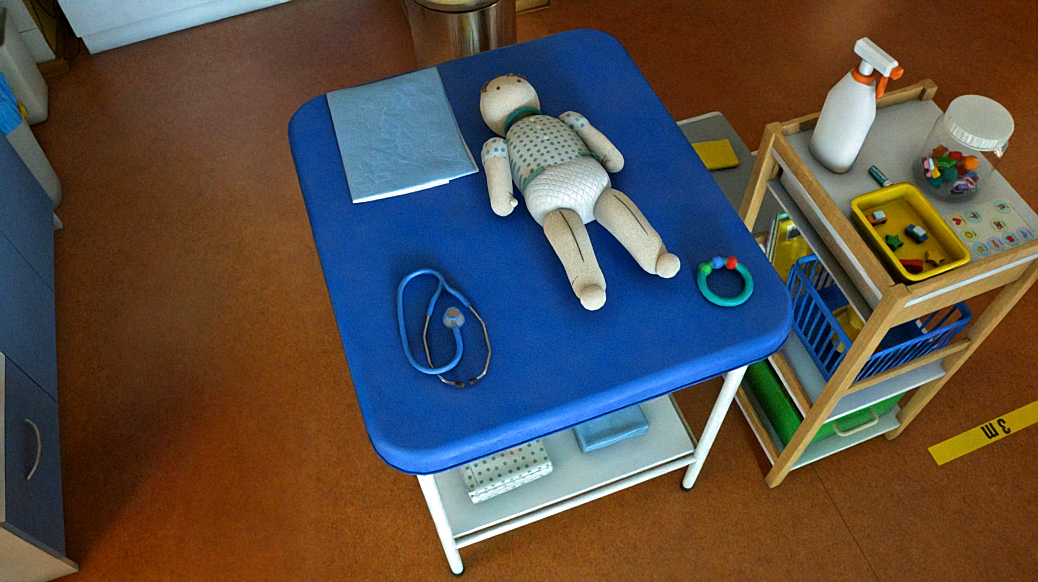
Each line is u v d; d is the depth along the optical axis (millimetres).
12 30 2548
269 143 2595
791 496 1872
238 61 2839
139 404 2067
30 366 1867
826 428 1787
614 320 1232
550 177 1281
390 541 1845
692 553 1806
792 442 1696
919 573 1755
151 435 2015
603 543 1827
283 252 2337
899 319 1315
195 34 2940
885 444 1936
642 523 1850
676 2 2945
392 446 1127
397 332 1232
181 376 2111
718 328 1217
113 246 2373
